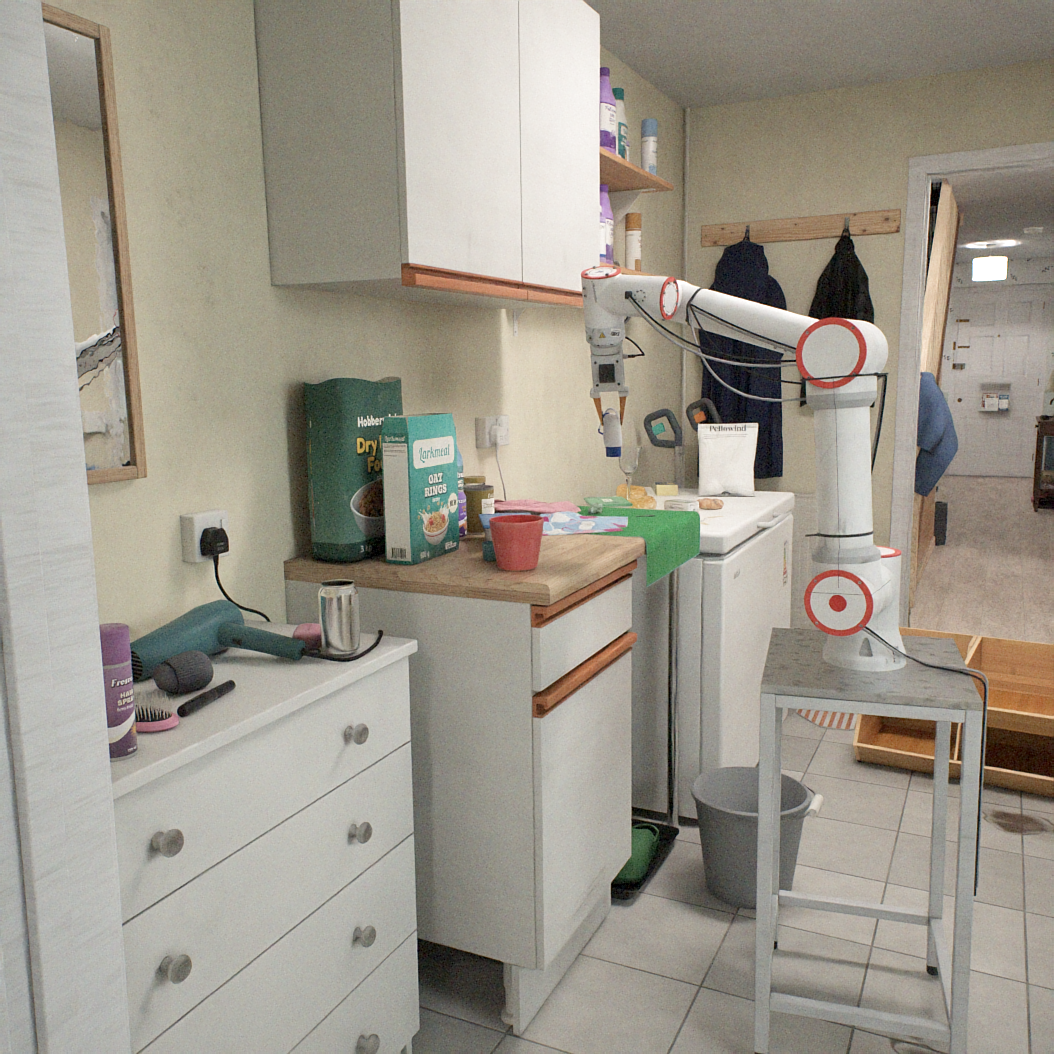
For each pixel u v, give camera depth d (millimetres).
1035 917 2360
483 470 2804
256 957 1442
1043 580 5939
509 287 2211
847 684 1756
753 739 3103
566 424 3318
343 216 1862
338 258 1881
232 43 1834
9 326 699
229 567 1897
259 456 1955
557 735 1903
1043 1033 1961
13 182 710
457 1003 2061
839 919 2353
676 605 2672
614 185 3386
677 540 2459
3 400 697
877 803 2964
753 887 2375
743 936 2286
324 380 2049
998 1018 2004
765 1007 1855
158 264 1702
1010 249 9917
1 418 697
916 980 2123
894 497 4112
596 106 2573
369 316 2264
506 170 2144
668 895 2464
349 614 1650
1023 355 10984
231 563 1901
